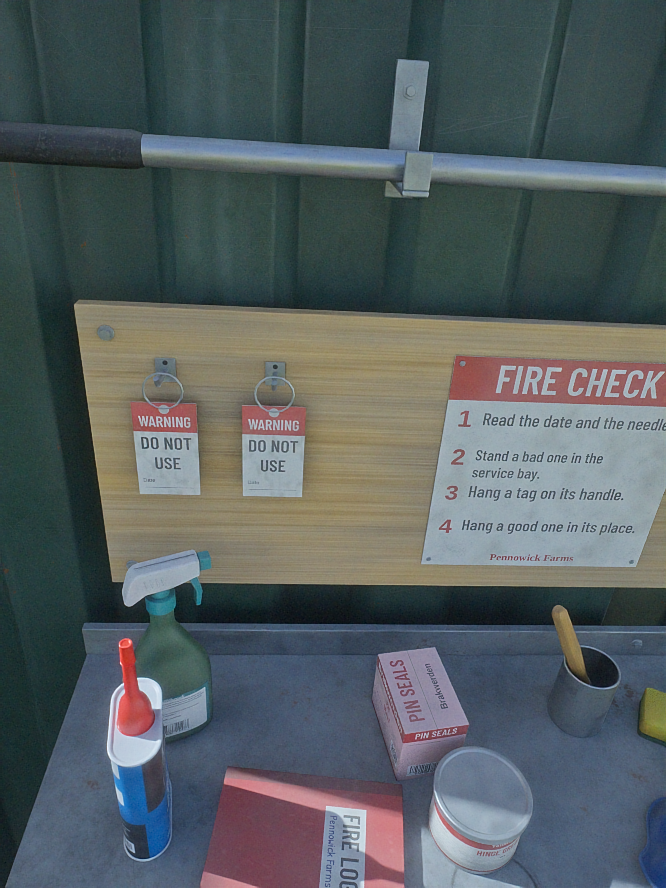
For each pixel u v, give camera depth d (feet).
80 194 2.363
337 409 2.469
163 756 2.227
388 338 2.337
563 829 2.479
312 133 2.305
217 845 2.298
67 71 2.171
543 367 2.422
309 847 2.312
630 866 2.376
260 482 2.510
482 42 2.072
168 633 2.444
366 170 1.931
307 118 2.280
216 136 2.162
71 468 2.807
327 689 2.970
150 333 2.280
